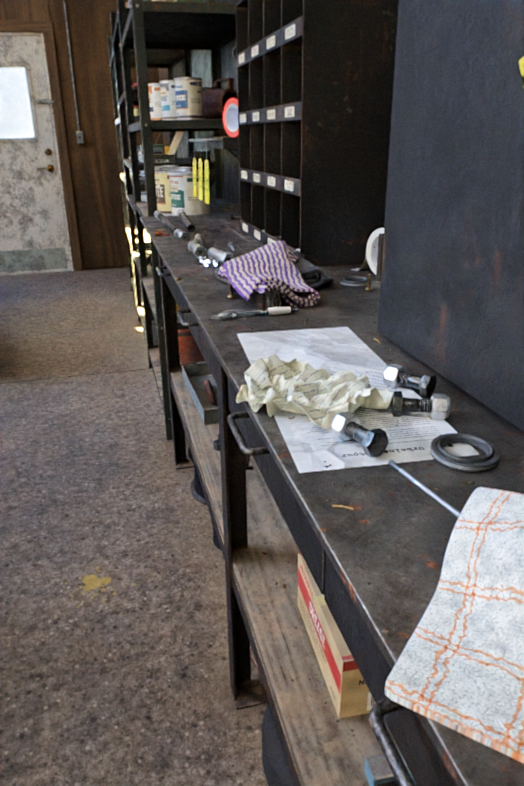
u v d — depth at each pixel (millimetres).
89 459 2423
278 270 1010
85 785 1195
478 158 548
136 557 1853
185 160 3406
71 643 1537
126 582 1749
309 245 1215
